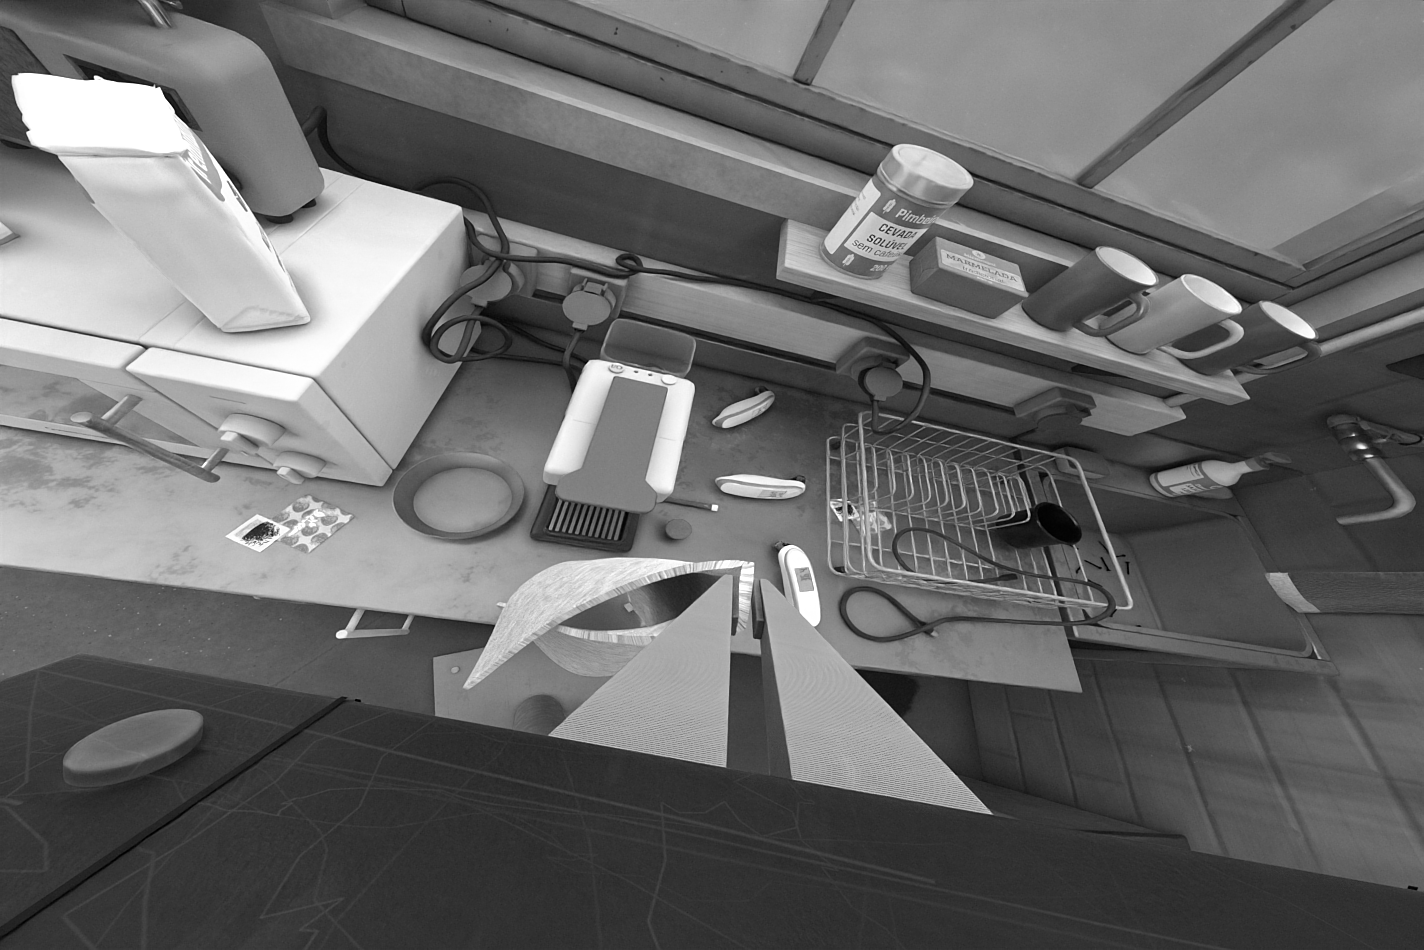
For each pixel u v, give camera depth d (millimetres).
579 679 1277
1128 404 769
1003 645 702
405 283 456
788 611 119
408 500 576
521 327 783
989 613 726
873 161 532
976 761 1454
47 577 1109
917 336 704
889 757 65
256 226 326
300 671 1140
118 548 485
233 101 337
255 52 340
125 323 350
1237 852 922
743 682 1396
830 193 506
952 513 817
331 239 445
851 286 504
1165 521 1097
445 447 636
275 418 393
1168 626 1079
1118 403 770
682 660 88
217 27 331
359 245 450
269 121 368
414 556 554
